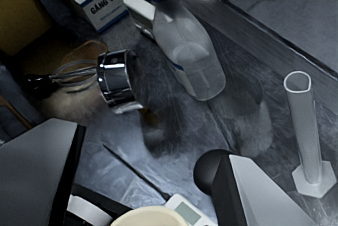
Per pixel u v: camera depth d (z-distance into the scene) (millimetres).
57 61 762
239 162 120
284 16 1969
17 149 90
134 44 760
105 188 631
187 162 636
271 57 669
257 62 709
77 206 549
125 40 767
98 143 670
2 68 770
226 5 664
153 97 700
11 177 80
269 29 630
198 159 580
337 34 1883
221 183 117
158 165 639
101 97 712
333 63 1812
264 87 683
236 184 112
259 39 656
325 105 647
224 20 702
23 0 733
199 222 573
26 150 90
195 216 577
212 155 573
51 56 770
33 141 95
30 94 733
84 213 546
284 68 662
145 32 745
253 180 113
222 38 743
